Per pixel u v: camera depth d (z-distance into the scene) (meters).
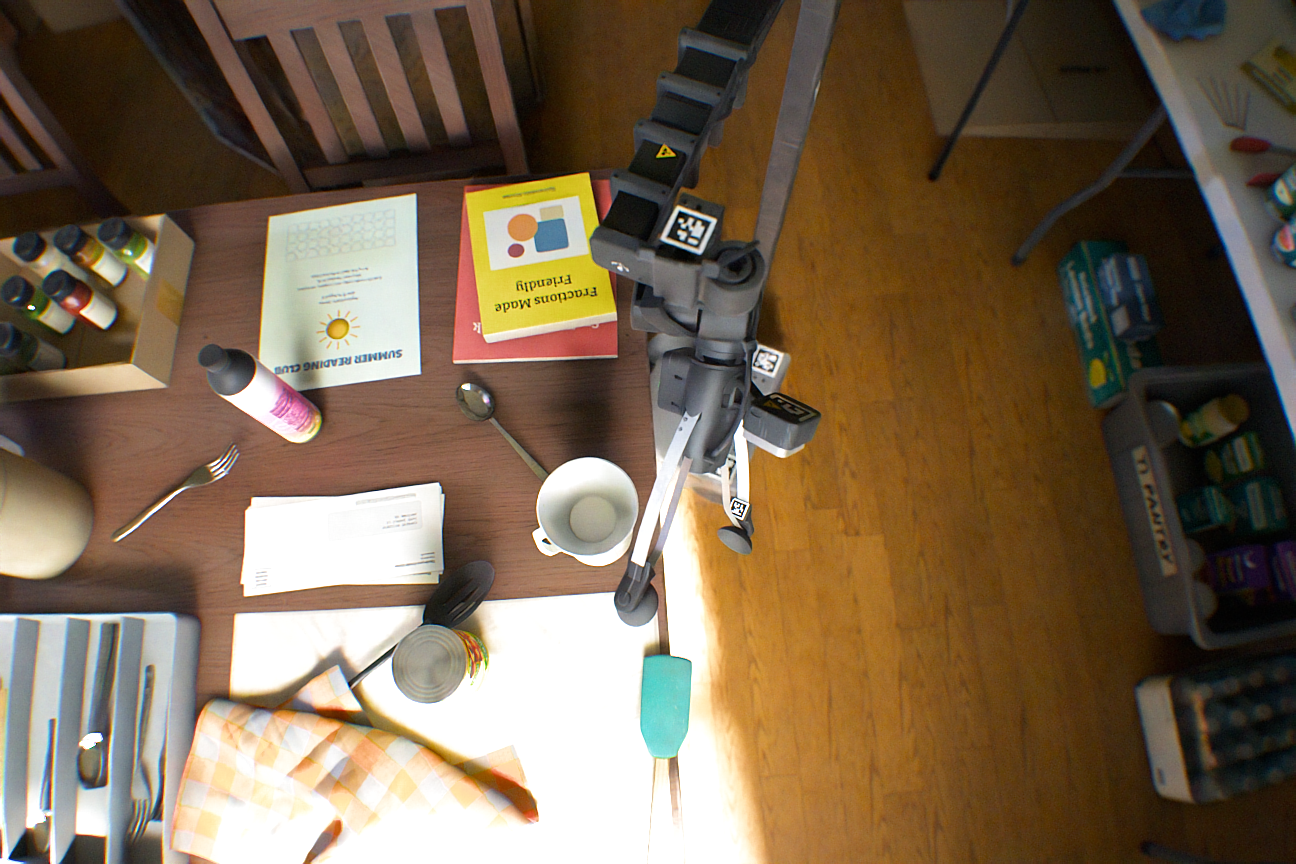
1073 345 1.724
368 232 0.969
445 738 0.758
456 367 0.902
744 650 1.500
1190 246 1.820
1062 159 1.913
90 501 0.843
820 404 1.680
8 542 0.712
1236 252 0.991
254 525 0.834
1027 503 1.595
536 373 0.898
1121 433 1.560
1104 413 1.664
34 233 0.854
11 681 0.734
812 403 1.681
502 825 0.707
